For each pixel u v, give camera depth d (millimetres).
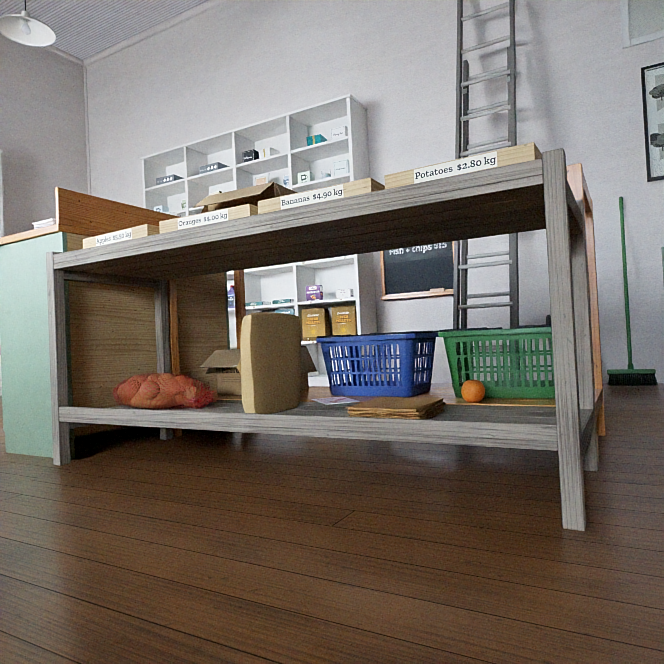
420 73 4310
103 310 2055
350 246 1654
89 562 972
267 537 1055
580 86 3727
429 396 1897
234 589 838
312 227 1350
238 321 2710
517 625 698
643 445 1710
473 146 3752
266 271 4840
